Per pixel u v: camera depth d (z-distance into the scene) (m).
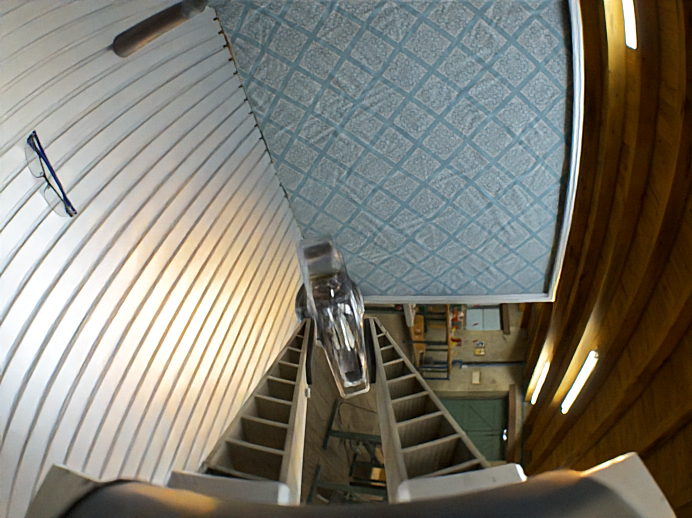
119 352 0.494
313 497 2.653
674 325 1.571
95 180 0.459
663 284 1.989
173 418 0.602
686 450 1.186
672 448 1.381
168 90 0.601
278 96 0.854
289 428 0.081
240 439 0.083
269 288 0.985
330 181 1.016
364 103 0.831
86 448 0.385
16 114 0.298
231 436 0.078
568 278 4.648
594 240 3.424
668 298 1.893
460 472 0.066
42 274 0.365
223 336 0.774
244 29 0.740
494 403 7.879
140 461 0.496
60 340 0.385
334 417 3.220
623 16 1.830
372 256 1.189
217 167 0.785
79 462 0.363
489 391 7.814
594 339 3.596
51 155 0.372
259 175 0.938
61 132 0.393
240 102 0.842
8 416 0.270
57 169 0.387
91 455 0.391
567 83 0.659
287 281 1.077
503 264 1.094
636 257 2.527
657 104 1.770
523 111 0.745
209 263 0.741
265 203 0.967
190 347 0.678
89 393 0.420
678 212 1.676
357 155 0.936
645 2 1.295
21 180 0.325
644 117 1.886
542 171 0.838
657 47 1.482
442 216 1.016
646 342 2.215
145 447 0.508
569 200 0.844
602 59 2.608
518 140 0.799
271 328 0.983
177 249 0.655
